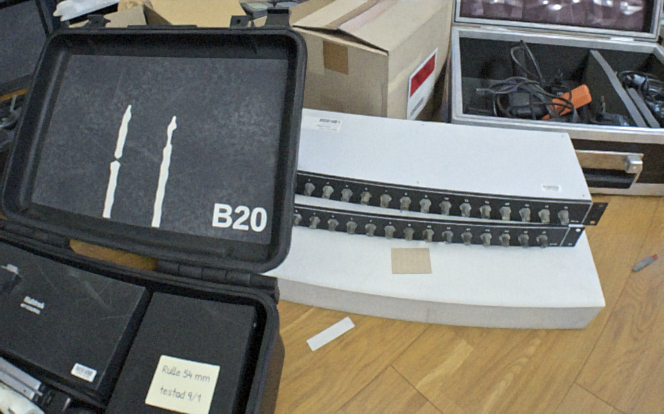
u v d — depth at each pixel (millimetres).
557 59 839
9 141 573
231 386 283
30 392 259
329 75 633
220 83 532
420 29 626
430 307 407
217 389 279
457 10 879
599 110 592
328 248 471
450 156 496
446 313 408
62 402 276
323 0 769
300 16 738
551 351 372
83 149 501
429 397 345
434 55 717
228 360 306
